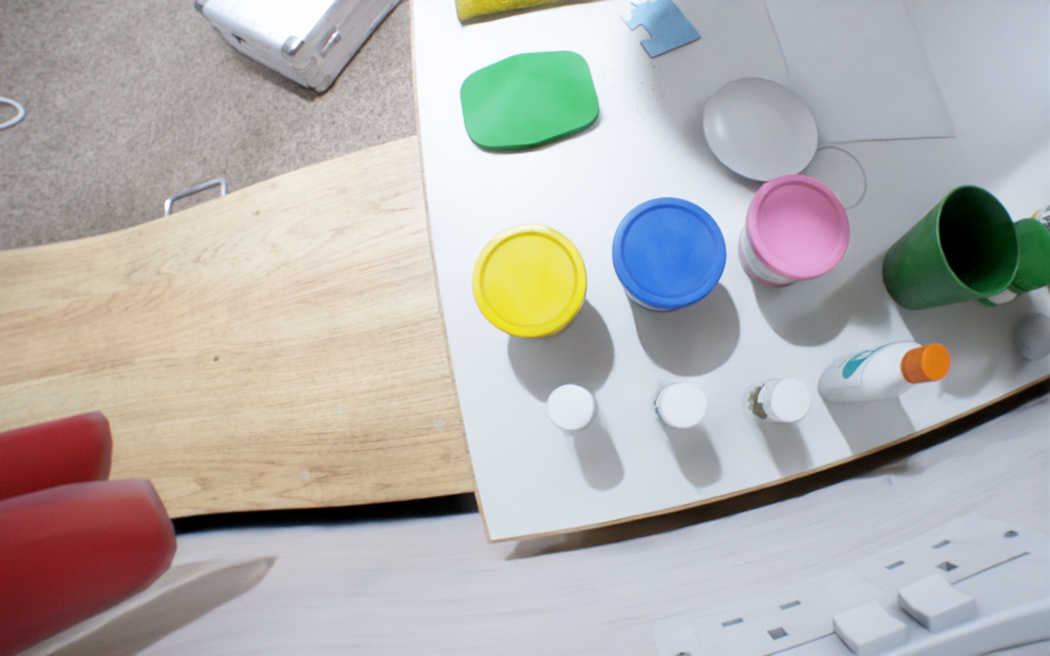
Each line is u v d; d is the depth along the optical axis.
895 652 0.123
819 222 0.350
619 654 0.191
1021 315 0.400
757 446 0.380
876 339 0.396
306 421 0.627
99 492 0.258
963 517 0.206
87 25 1.284
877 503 0.313
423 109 0.430
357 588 0.331
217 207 0.684
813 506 0.359
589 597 0.275
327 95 1.226
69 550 0.229
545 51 0.432
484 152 0.422
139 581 0.256
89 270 0.662
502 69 0.429
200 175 1.184
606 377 0.389
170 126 1.216
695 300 0.337
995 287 0.315
